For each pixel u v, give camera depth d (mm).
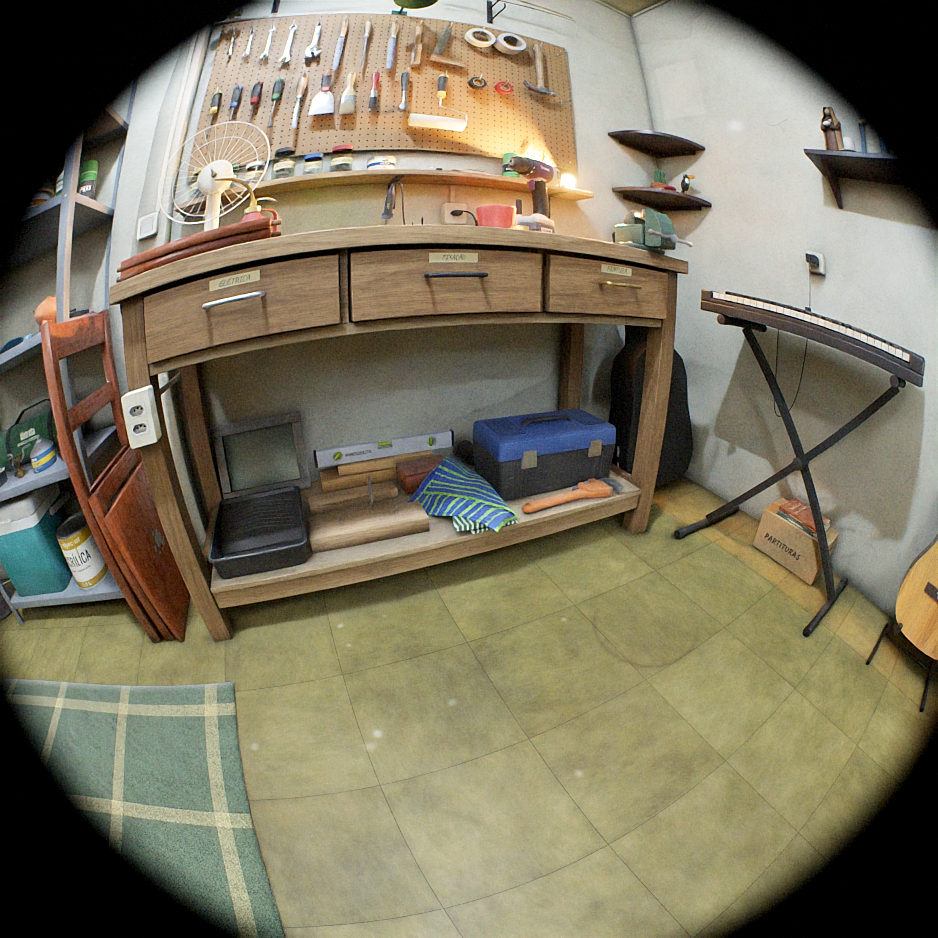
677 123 1108
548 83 995
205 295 572
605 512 1242
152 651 763
